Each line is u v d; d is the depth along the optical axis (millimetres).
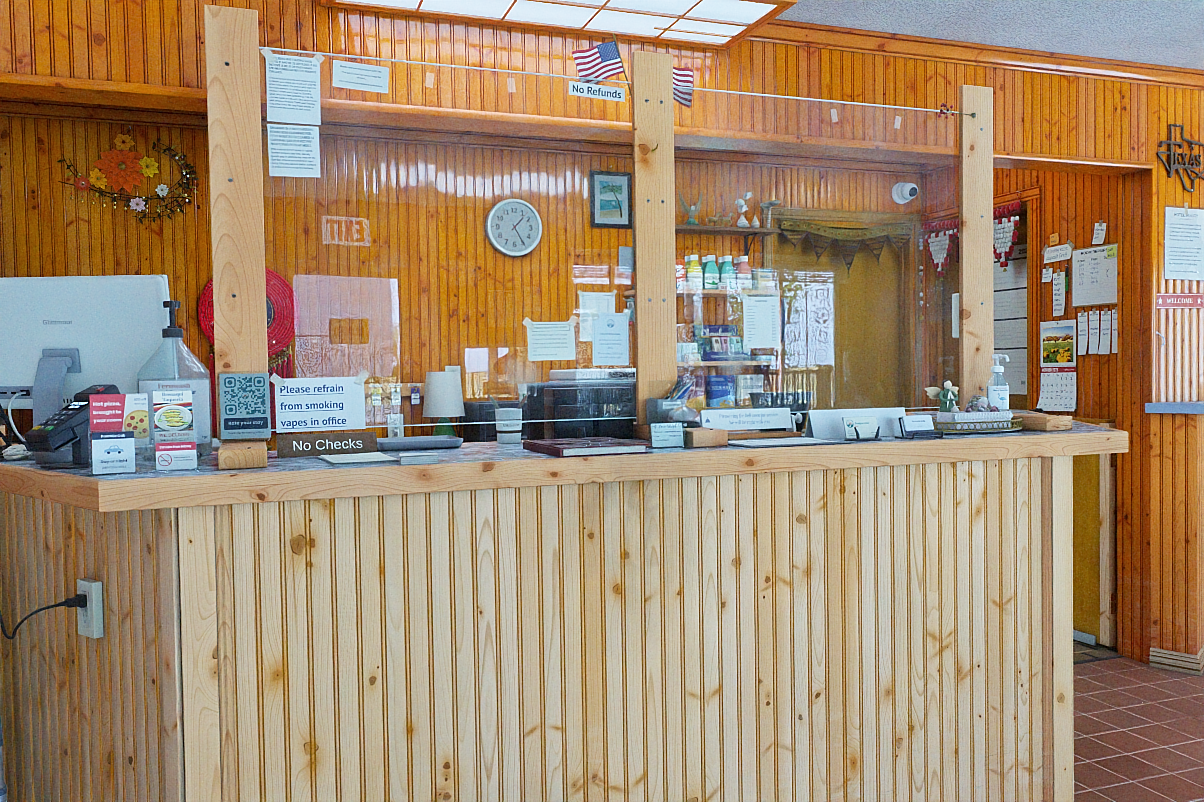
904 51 3503
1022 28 3422
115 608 1960
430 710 1976
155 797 1888
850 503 2307
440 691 1980
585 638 2086
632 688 2126
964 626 2431
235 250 2134
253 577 1851
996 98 3664
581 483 1990
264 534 1856
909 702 2380
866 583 2328
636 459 2030
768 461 2138
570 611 2072
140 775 1921
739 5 2896
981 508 2441
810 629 2281
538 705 2053
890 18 3297
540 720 2057
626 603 2116
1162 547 3956
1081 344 4393
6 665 2287
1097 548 4242
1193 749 3130
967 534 2428
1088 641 4284
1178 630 3923
